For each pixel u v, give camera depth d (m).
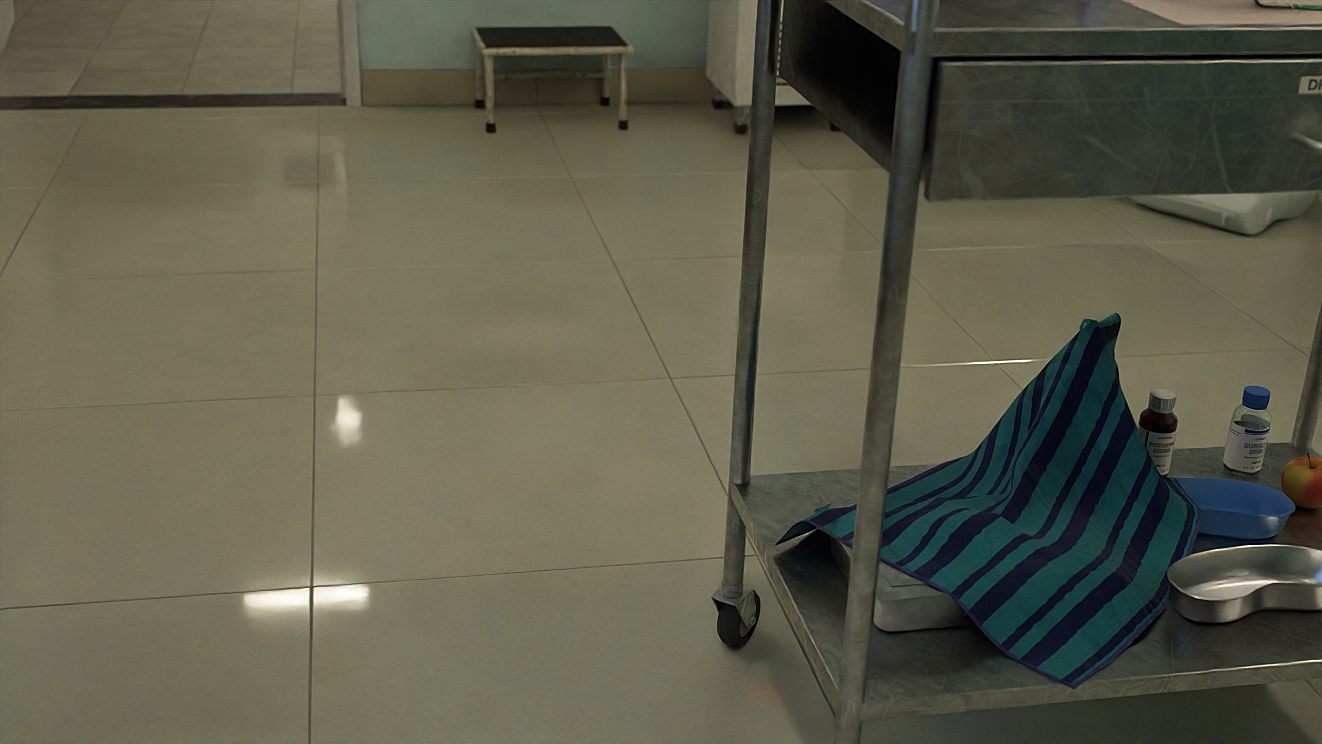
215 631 1.919
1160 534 1.688
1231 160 1.269
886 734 1.779
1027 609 1.526
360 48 4.229
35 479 2.259
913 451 2.449
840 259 3.268
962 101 1.201
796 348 2.816
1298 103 1.260
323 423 2.462
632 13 4.337
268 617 1.952
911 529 1.603
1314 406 1.933
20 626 1.913
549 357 2.737
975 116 1.209
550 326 2.869
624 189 3.666
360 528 2.164
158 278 3.020
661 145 4.031
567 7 4.295
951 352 2.825
